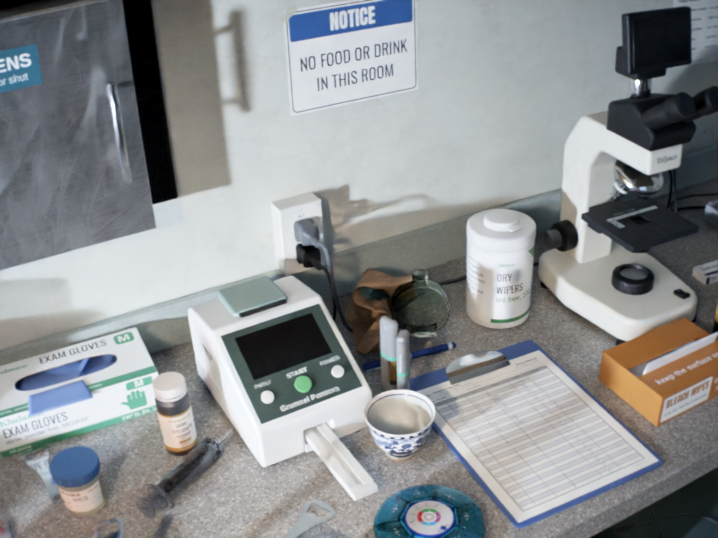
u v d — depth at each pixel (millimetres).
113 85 998
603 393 1196
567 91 1515
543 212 1589
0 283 1172
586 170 1331
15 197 1041
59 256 1200
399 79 1341
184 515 1025
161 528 1006
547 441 1111
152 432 1161
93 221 1107
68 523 1012
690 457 1070
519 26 1405
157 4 1112
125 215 1125
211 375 1180
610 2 1474
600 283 1354
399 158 1407
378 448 1121
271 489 1062
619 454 1080
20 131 1009
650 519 1406
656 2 1525
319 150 1330
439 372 1252
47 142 1032
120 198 1112
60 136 1037
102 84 1035
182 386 1076
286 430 1073
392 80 1336
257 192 1311
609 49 1520
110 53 1022
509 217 1300
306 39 1237
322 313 1167
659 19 1132
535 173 1562
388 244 1449
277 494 1054
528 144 1524
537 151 1542
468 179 1494
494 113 1459
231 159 1266
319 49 1254
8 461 1111
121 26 1014
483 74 1413
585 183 1342
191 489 1064
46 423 1126
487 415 1163
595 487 1032
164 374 1093
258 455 1078
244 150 1270
